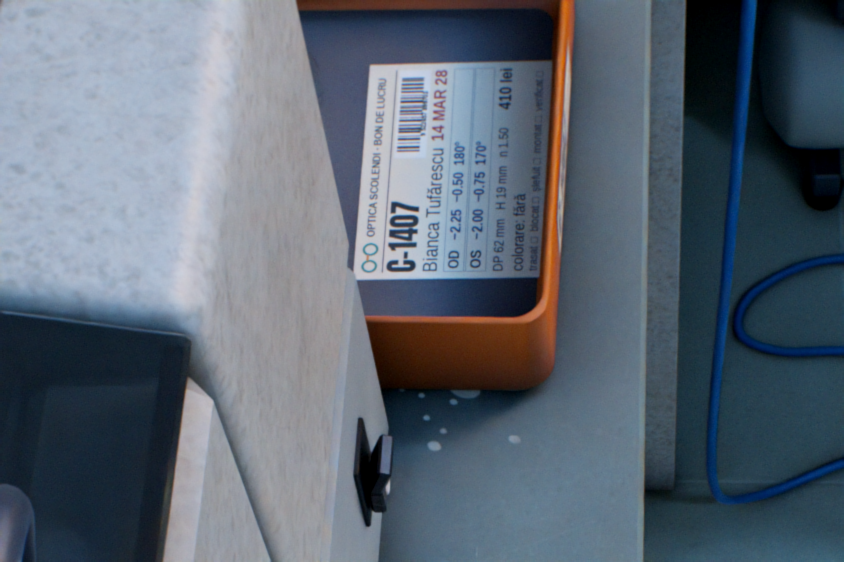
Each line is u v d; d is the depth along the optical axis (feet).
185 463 1.463
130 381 1.502
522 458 2.504
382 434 2.226
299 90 1.839
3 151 1.491
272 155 1.716
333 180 2.034
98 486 1.453
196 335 1.476
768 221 6.170
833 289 6.038
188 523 1.448
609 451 2.495
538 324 2.404
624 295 2.594
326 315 2.001
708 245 6.155
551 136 2.504
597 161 2.692
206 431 1.485
